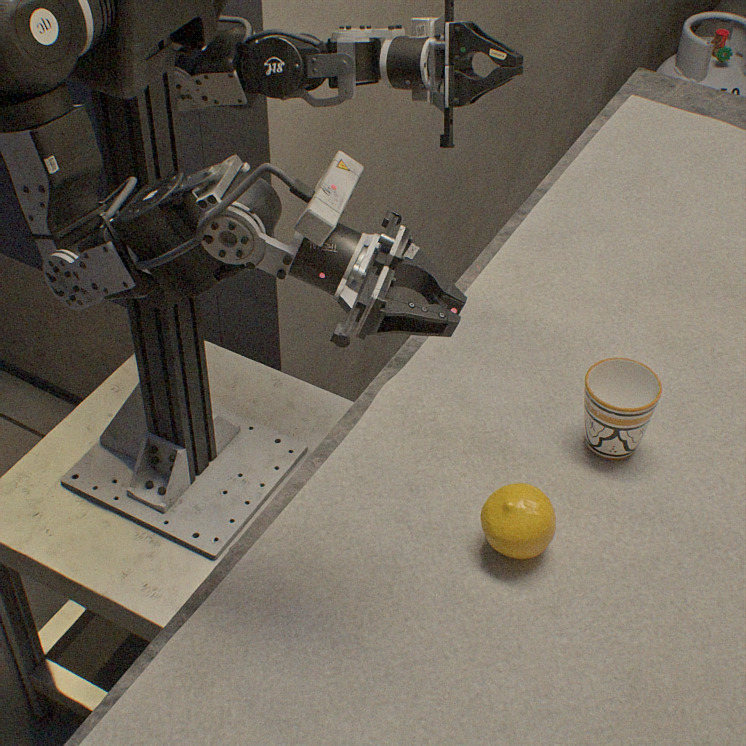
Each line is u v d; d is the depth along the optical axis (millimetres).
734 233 1547
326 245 941
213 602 1113
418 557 1152
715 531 1175
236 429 1616
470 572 1143
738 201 1599
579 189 1617
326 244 941
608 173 1647
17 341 2310
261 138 1629
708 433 1285
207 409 1520
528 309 1430
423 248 2269
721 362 1368
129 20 1061
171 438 1508
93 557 1478
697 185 1627
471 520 1188
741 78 2751
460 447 1253
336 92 1740
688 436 1281
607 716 1031
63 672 1741
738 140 1714
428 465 1241
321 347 2026
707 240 1533
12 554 1496
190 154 1725
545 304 1437
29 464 1589
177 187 969
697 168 1655
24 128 1017
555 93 2615
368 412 1296
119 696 1044
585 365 1360
